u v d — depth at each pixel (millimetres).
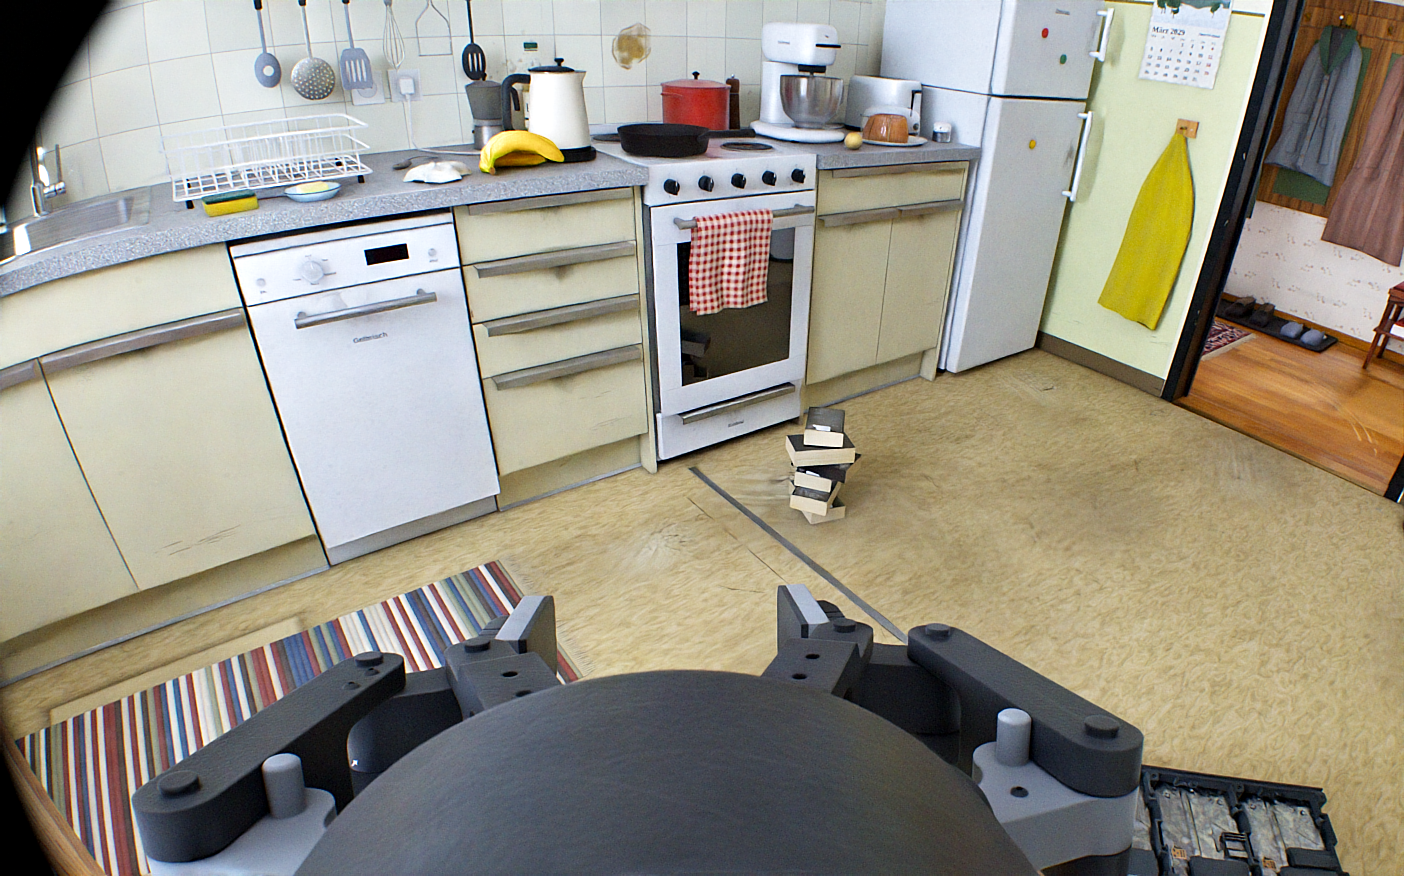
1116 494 2367
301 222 1361
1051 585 1954
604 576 1871
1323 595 1980
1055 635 1792
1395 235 3384
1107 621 1846
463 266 1653
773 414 2494
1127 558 2077
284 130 1618
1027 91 2516
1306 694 1658
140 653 1508
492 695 106
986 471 2438
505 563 1884
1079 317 3222
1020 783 106
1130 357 3096
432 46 1853
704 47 2353
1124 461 2557
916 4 2574
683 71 2347
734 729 53
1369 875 1259
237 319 1363
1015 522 2195
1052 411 2859
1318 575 2058
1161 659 1740
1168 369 2983
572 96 1755
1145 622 1850
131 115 1470
